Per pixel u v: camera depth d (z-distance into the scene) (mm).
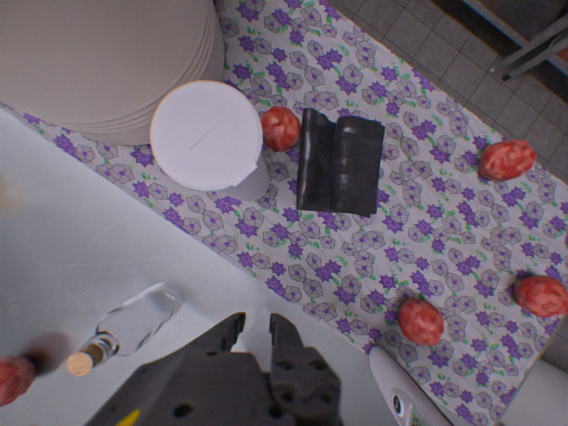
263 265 237
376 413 245
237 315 126
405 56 1172
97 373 228
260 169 135
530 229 254
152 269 231
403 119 245
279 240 238
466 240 250
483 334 251
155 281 231
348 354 243
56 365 226
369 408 245
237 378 57
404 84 245
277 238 237
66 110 145
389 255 245
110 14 107
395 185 245
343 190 214
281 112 197
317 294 240
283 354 70
